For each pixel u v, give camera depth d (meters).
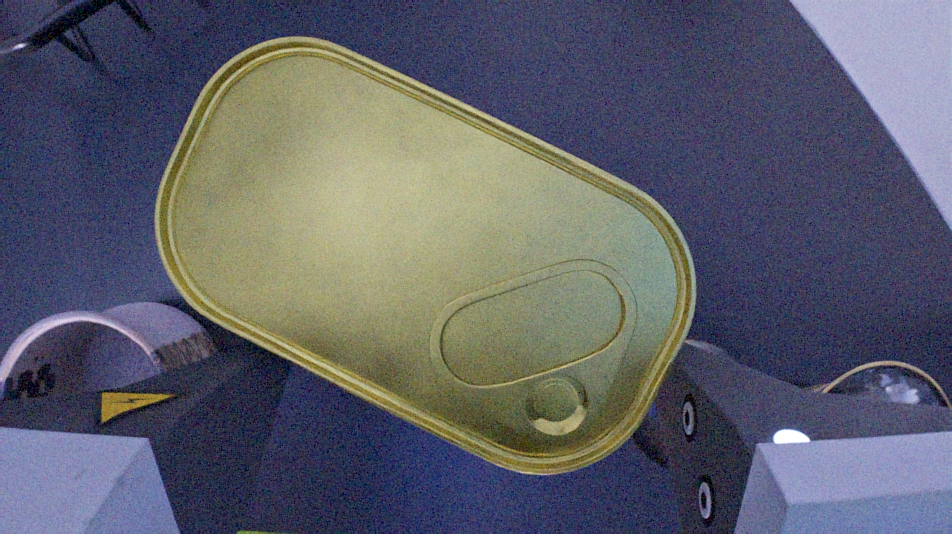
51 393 0.239
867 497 0.068
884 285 0.362
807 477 0.072
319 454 0.310
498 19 0.323
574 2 0.329
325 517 0.310
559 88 0.328
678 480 0.113
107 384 0.284
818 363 0.355
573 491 0.331
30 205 0.286
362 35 0.312
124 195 0.294
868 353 0.361
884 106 0.351
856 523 0.070
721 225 0.343
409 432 0.317
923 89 0.318
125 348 0.287
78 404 0.093
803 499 0.069
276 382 0.132
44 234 0.288
